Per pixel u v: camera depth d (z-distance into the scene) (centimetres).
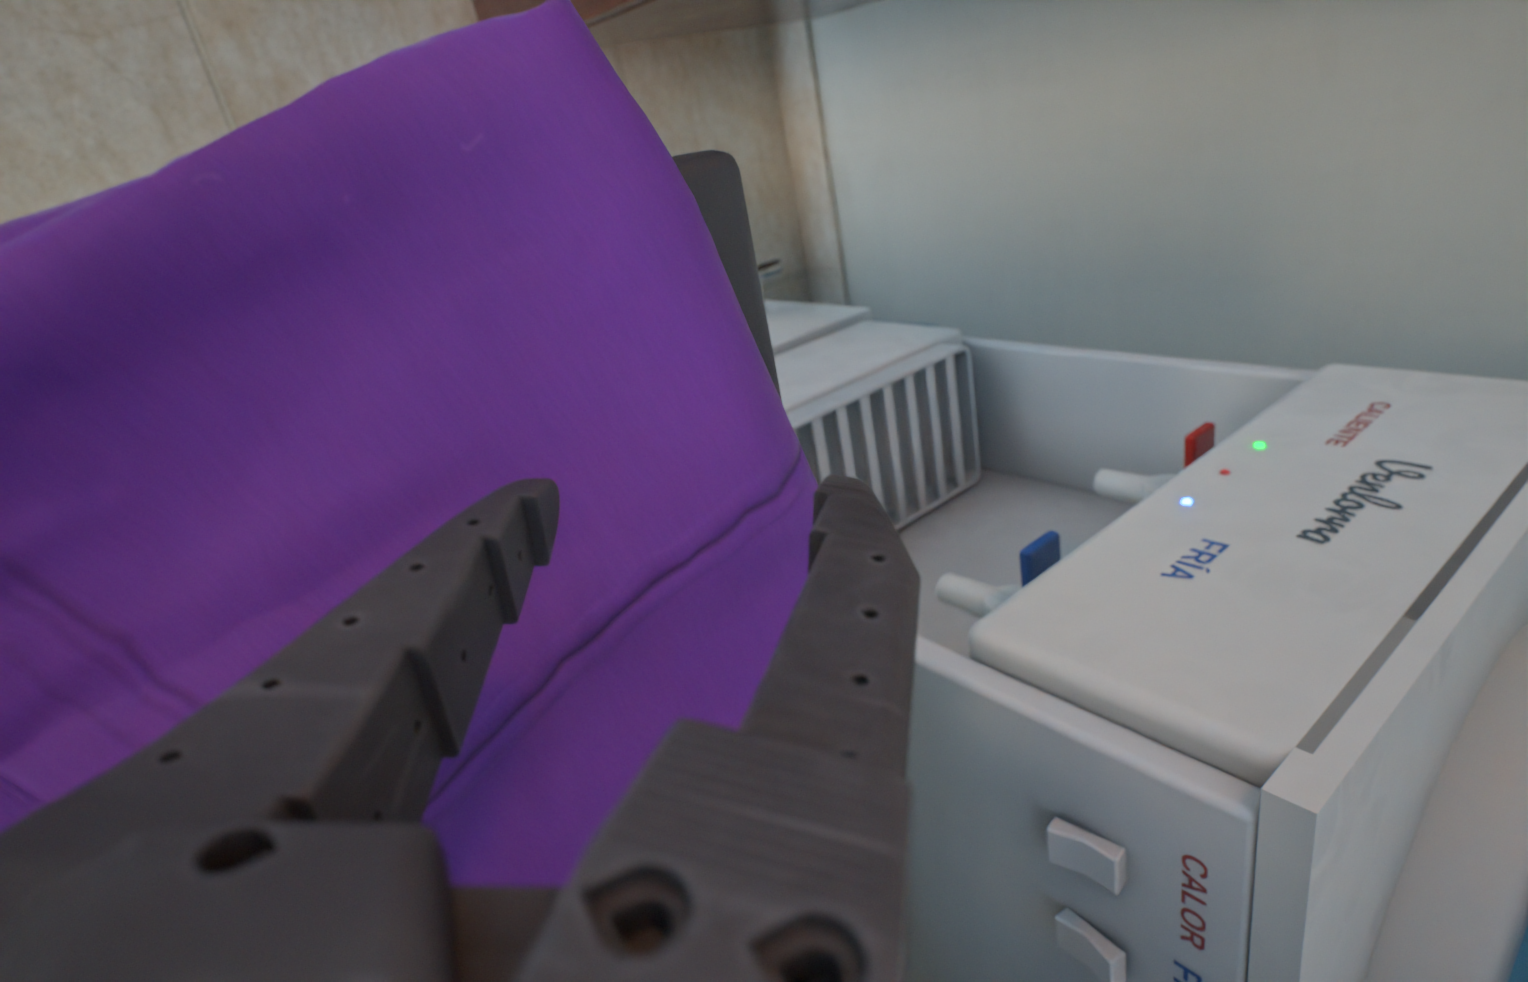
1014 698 26.2
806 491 19.1
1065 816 26.1
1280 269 78.3
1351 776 20.5
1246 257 80.1
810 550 10.5
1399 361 73.9
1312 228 75.0
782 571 19.4
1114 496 46.0
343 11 84.2
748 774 5.8
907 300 115.1
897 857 5.2
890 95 104.2
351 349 13.4
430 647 8.8
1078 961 28.5
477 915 5.6
